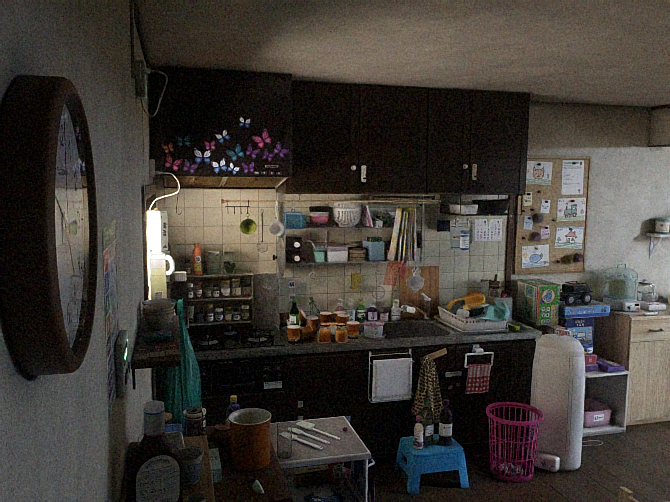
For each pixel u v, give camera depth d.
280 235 4.042
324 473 2.917
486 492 3.495
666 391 4.487
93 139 1.000
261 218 3.708
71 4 0.808
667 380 4.478
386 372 3.663
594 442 4.182
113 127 1.334
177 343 1.856
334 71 3.278
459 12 2.110
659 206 4.807
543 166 4.481
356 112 3.701
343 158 3.717
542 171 4.484
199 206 3.884
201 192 3.877
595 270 4.720
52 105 0.482
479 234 4.039
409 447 3.557
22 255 0.444
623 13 2.103
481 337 3.847
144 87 2.129
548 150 4.491
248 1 2.004
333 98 3.658
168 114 3.202
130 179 1.811
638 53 2.749
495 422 3.614
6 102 0.472
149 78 3.419
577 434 3.725
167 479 1.205
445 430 3.567
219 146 3.289
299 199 3.777
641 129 4.681
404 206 4.247
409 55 2.841
